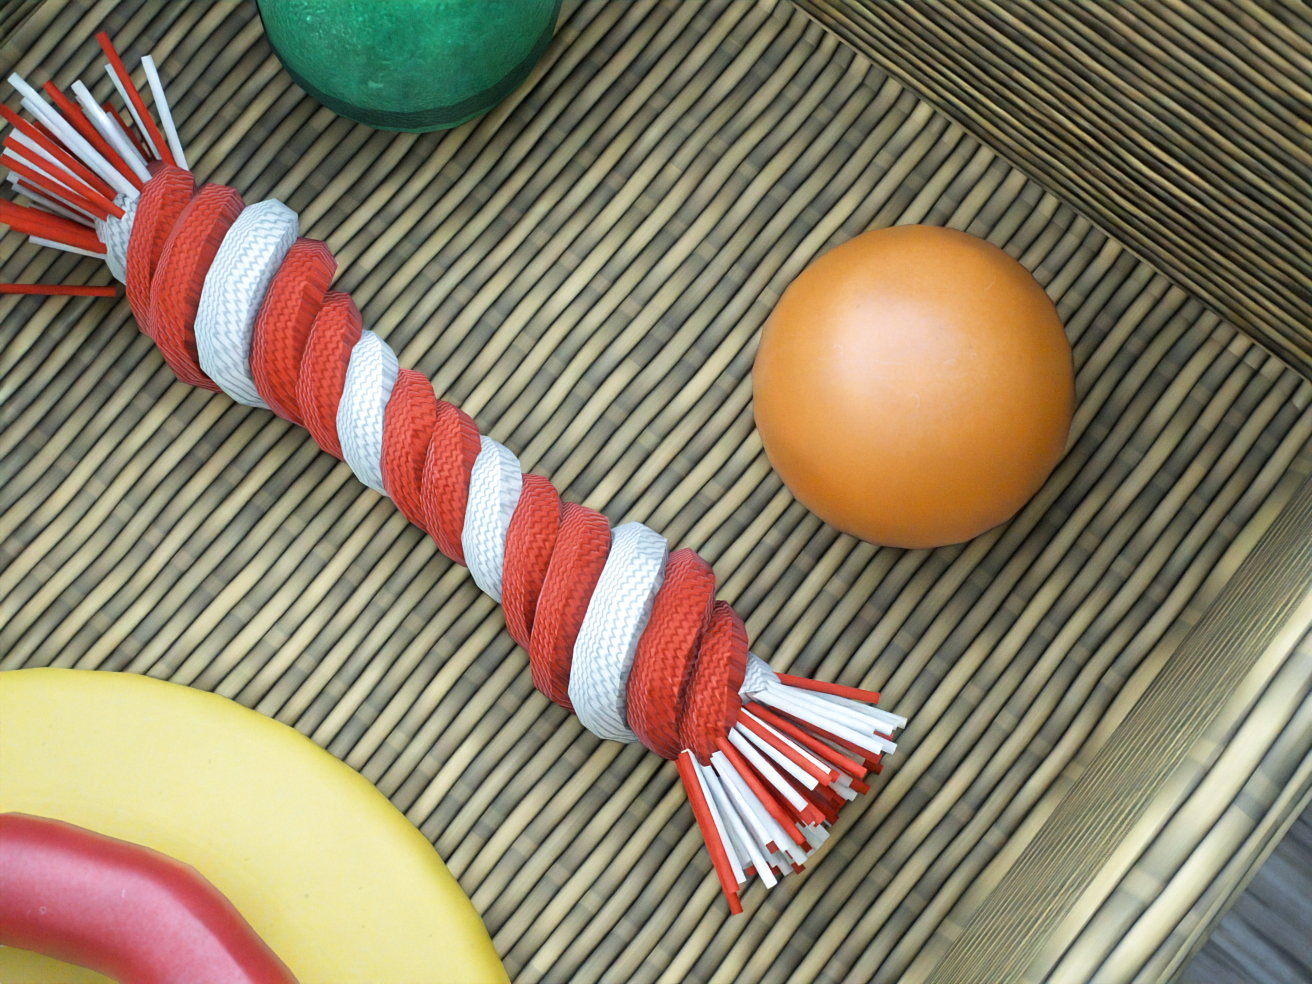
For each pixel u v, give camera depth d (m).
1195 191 0.456
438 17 0.454
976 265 0.435
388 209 0.504
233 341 0.456
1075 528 0.483
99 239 0.472
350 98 0.470
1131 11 0.421
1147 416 0.489
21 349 0.497
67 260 0.502
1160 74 0.431
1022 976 0.306
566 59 0.513
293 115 0.510
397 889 0.448
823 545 0.483
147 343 0.497
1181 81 0.428
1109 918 0.305
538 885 0.465
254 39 0.515
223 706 0.461
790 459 0.444
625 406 0.492
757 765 0.434
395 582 0.482
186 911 0.418
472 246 0.502
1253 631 0.375
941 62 0.486
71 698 0.459
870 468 0.432
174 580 0.483
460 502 0.451
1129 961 0.303
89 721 0.457
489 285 0.499
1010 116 0.484
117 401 0.494
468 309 0.498
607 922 0.463
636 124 0.509
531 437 0.490
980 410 0.426
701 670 0.438
